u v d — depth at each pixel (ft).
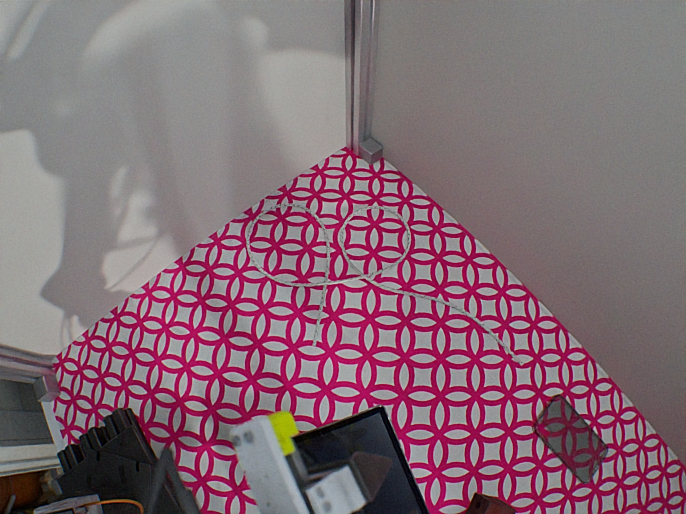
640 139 0.717
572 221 1.149
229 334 1.597
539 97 0.962
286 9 1.122
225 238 1.876
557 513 1.055
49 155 0.861
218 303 1.680
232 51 1.123
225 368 1.511
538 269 1.495
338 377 1.484
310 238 1.857
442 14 1.052
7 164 0.748
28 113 0.711
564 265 1.317
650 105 0.632
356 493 0.415
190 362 1.523
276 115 1.563
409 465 1.245
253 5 1.019
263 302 1.679
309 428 1.368
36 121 0.749
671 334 0.903
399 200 1.967
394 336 1.572
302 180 2.065
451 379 1.452
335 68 1.575
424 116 1.554
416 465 1.261
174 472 0.323
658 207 0.768
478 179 1.514
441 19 1.073
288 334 1.594
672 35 0.471
